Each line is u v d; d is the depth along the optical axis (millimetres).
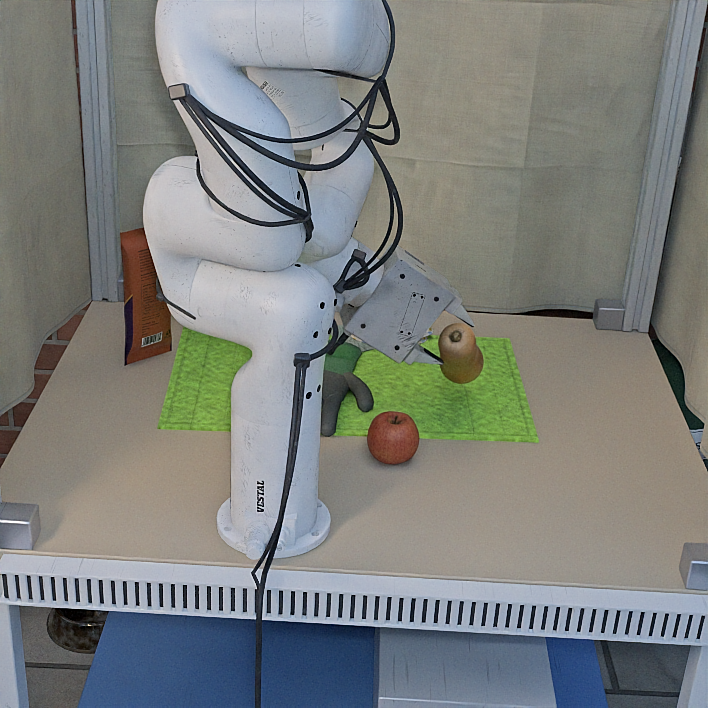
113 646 1951
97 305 1798
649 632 1240
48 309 1682
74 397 1546
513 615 1232
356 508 1352
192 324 1201
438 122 1723
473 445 1488
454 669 1665
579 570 1269
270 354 1162
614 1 1648
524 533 1325
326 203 1302
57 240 1666
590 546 1309
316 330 1163
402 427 1412
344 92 1707
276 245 1089
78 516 1312
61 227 1671
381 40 1079
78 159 1692
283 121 1034
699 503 1396
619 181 1757
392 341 1450
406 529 1321
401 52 1687
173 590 1234
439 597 1223
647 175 1700
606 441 1513
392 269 1409
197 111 979
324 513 1322
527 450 1484
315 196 1307
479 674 1658
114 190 1741
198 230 1095
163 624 2005
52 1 1542
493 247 1798
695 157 1656
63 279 1705
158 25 994
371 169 1358
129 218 1798
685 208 1690
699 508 1387
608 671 2293
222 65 1004
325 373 1584
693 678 1319
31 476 1378
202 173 1102
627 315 1794
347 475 1412
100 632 2262
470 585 1242
